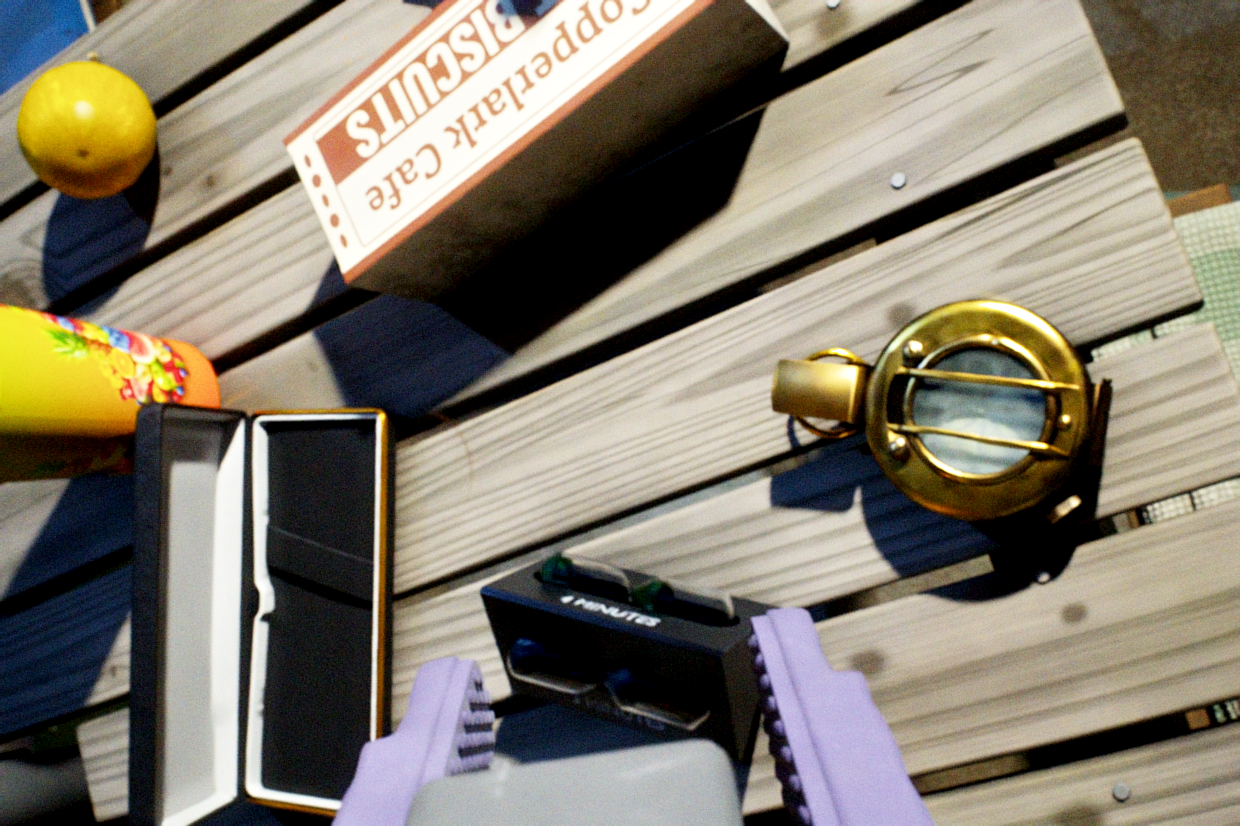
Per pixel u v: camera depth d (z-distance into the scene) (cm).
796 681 20.0
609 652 44.2
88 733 62.8
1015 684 42.7
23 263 66.7
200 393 58.5
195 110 61.4
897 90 45.5
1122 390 41.6
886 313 45.3
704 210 48.8
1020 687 42.6
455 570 53.3
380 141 48.3
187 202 61.4
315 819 56.0
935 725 43.8
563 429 51.2
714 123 50.2
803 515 46.3
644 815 10.8
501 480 52.4
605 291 50.6
